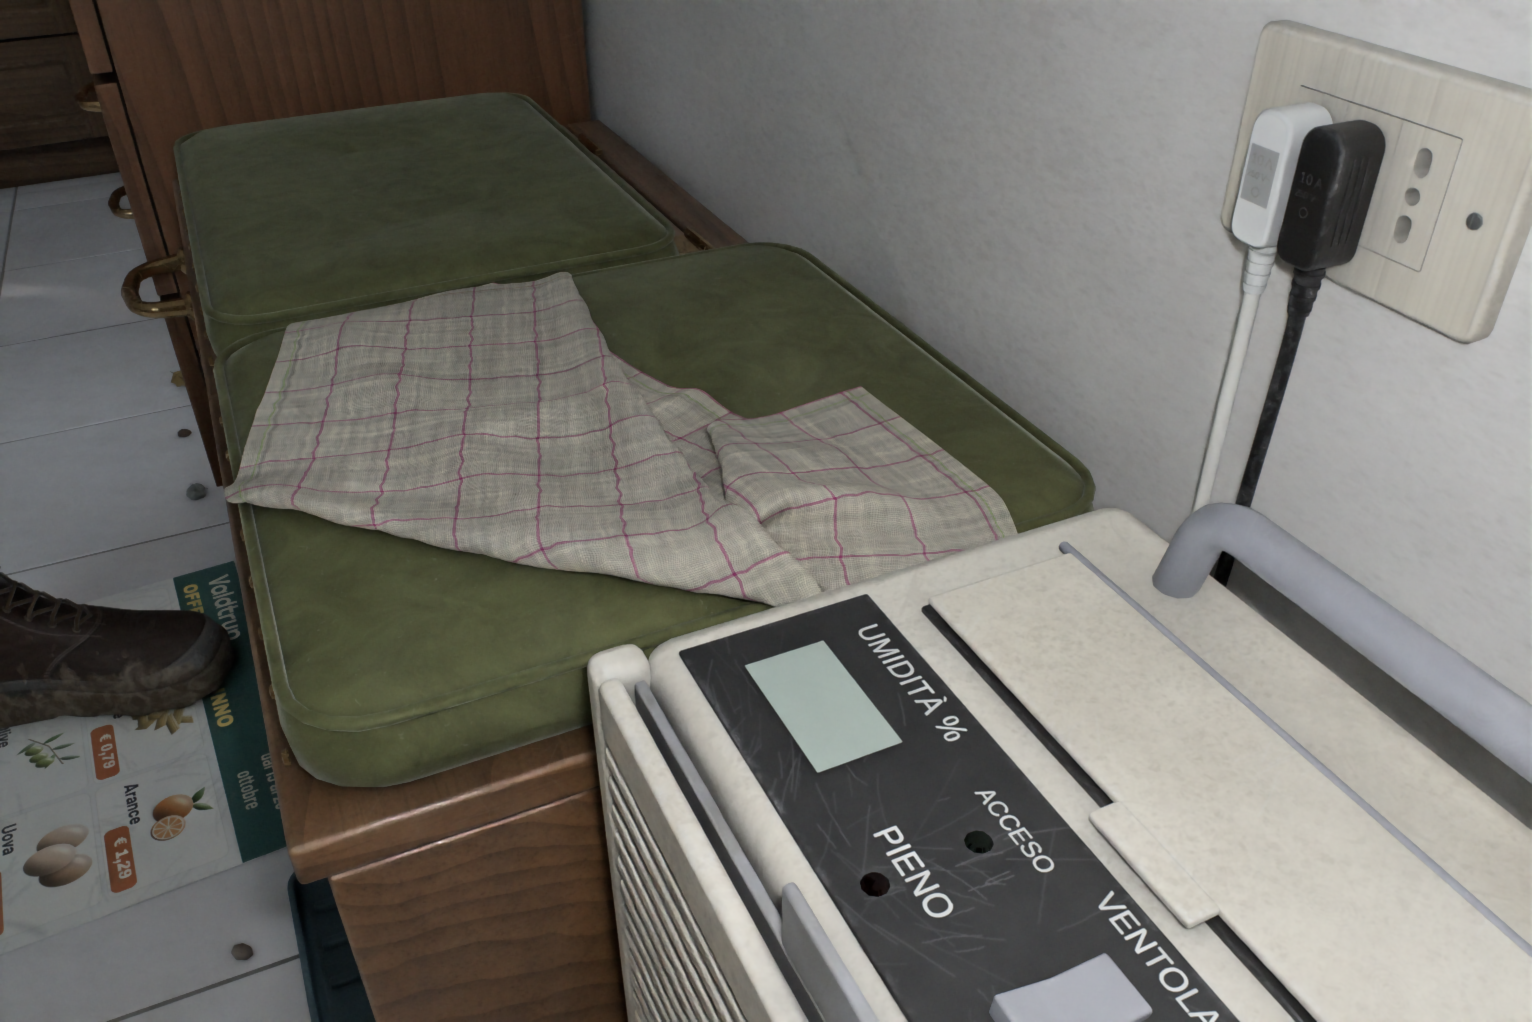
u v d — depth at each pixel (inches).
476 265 29.37
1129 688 14.08
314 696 16.89
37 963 33.44
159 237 41.76
